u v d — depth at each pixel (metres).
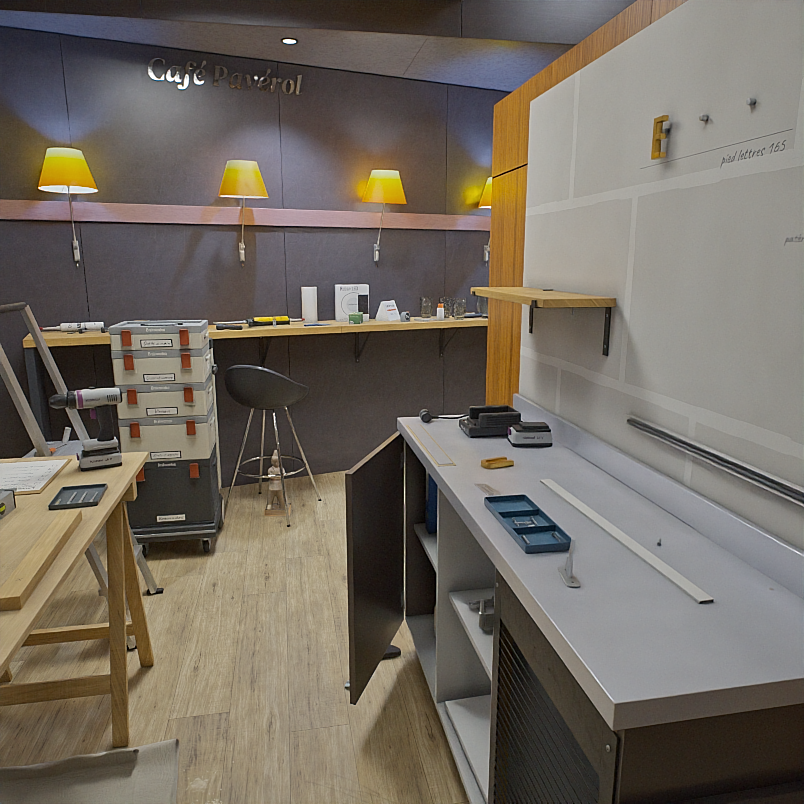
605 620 0.974
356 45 3.504
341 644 2.453
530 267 2.153
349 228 4.179
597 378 1.724
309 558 3.167
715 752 0.855
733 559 1.174
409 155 4.253
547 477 1.624
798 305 1.044
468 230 4.545
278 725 2.024
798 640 0.923
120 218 3.596
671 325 1.387
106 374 3.738
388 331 4.438
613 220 1.608
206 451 3.077
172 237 3.744
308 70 3.881
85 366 3.684
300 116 3.913
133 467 2.031
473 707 1.850
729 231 1.197
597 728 0.883
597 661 0.874
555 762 1.424
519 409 2.261
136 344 2.915
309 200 4.035
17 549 1.450
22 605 1.205
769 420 1.117
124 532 2.042
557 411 1.986
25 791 1.758
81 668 2.309
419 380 4.615
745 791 0.875
